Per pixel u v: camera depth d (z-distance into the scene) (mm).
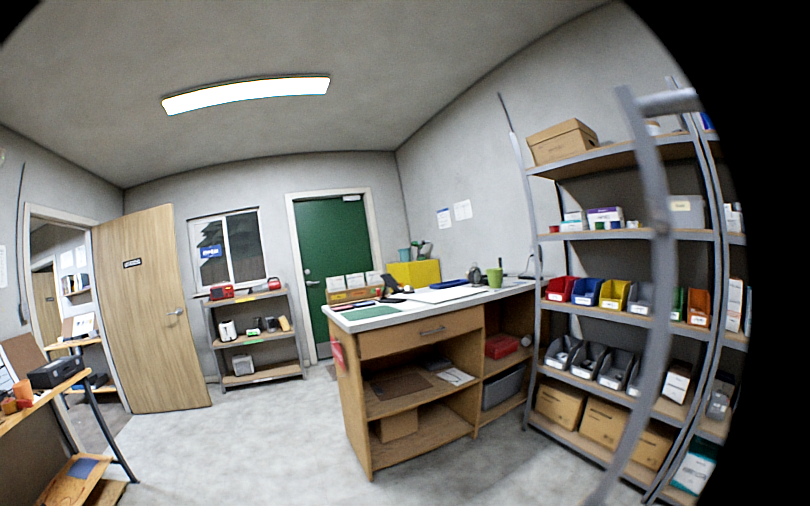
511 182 1521
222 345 2516
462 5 622
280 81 1351
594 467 669
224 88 1276
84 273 2307
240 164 2706
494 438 1286
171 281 2083
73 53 355
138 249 1960
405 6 723
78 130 1002
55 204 1189
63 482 668
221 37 835
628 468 432
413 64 1298
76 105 757
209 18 654
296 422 1934
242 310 2901
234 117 1773
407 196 3080
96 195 1818
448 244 2502
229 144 2243
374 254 3179
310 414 2036
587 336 1099
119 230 1878
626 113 74
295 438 1718
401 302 1347
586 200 955
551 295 1058
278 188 2840
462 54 1099
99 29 333
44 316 2465
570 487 660
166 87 1099
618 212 679
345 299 1544
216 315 2840
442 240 2589
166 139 1755
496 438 1279
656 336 99
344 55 1206
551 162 837
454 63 1223
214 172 2650
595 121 667
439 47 1068
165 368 2124
